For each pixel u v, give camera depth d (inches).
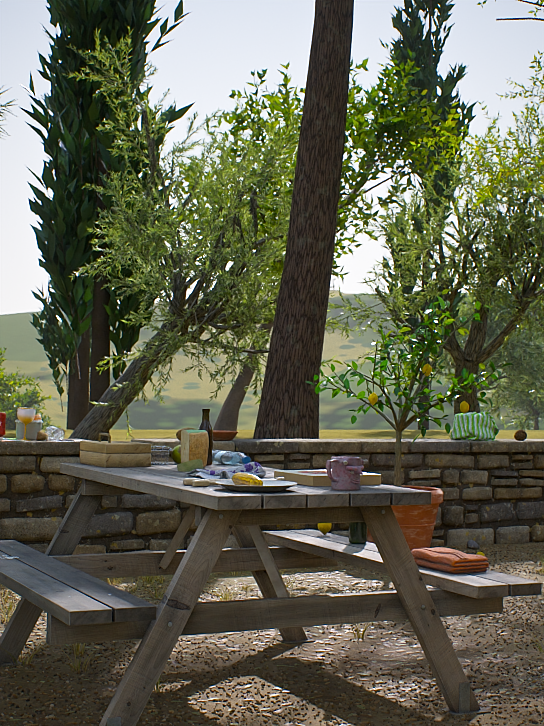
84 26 826.46
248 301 581.45
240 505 141.45
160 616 143.67
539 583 159.35
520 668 188.43
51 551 188.09
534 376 1891.35
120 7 822.54
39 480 289.83
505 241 713.80
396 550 157.46
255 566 200.96
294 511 153.09
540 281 681.91
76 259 846.42
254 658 192.37
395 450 308.77
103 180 854.88
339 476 151.61
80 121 845.54
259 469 171.51
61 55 827.98
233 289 570.29
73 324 851.74
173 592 144.39
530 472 350.85
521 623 225.72
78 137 858.92
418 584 158.83
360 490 152.18
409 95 1165.74
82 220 840.34
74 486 295.12
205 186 586.96
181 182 1153.43
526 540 350.26
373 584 268.45
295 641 205.18
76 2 842.44
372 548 191.14
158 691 169.92
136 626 144.10
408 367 325.47
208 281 580.13
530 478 352.04
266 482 153.76
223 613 148.85
